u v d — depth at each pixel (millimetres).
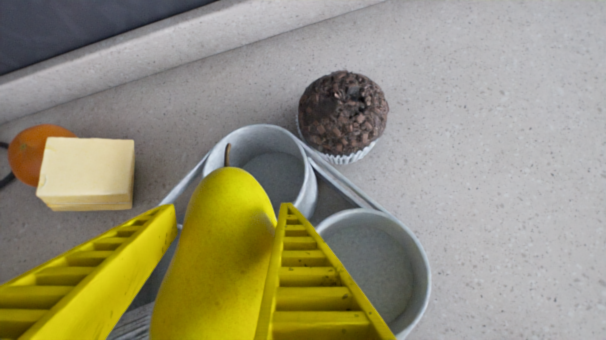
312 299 76
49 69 319
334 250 248
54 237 309
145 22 314
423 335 224
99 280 85
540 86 268
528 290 221
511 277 225
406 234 200
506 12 298
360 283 237
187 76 346
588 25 278
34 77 323
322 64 317
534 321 214
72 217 313
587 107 255
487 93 275
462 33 299
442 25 306
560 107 259
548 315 214
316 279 84
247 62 336
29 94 342
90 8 289
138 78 356
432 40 303
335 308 76
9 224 325
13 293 78
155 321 112
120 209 297
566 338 207
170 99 339
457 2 312
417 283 214
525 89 270
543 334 211
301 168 277
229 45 339
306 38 332
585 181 237
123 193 264
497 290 224
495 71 280
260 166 285
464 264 234
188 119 326
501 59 283
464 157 260
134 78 354
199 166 240
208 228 123
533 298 219
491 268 230
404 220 252
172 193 236
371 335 67
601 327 206
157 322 111
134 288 102
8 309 72
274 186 276
